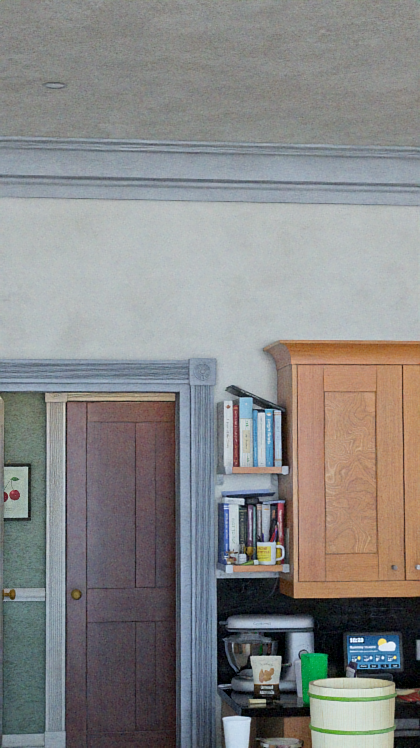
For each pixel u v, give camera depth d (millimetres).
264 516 6247
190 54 4984
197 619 6328
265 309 6484
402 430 6178
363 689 4415
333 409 6152
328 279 6531
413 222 6602
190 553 6361
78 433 8015
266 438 6215
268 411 6222
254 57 5023
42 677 7915
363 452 6156
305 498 6102
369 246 6567
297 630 6155
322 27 4695
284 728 5721
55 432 7996
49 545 7951
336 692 4425
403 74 5244
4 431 7978
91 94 5493
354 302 6540
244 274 6482
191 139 6225
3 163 6330
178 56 5007
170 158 6406
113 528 8015
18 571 7937
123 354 6386
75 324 6367
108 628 7974
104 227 6413
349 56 5018
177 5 4471
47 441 7984
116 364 6361
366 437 6163
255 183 6488
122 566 8007
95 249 6401
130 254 6420
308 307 6510
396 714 5891
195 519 6361
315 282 6522
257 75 5247
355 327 6533
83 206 6407
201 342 6435
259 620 6150
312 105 5670
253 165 6469
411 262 6588
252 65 5120
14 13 4540
